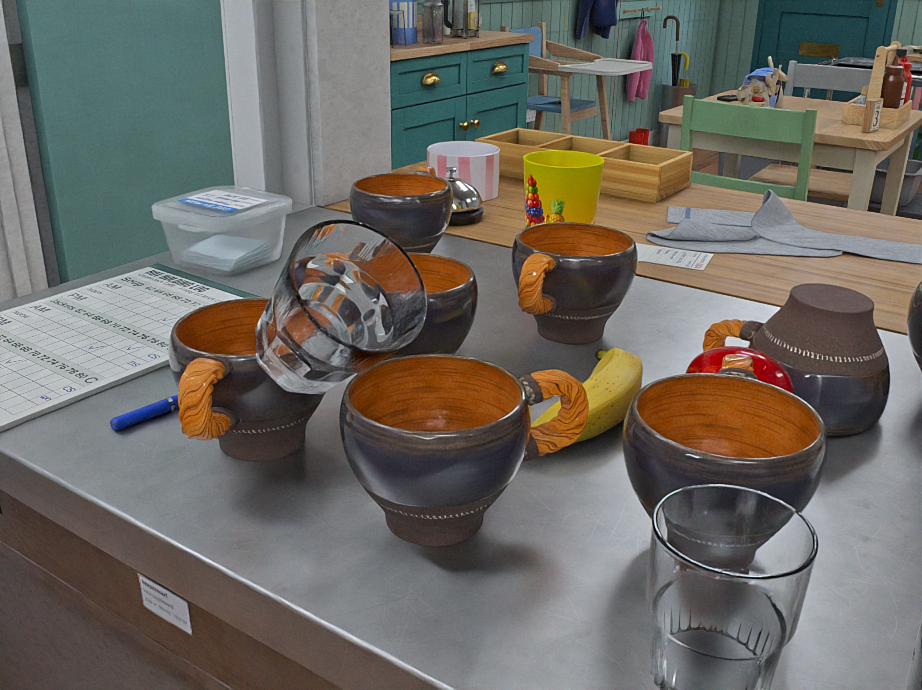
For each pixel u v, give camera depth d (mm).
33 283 1914
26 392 688
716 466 454
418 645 453
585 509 565
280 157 1208
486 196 1240
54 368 728
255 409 571
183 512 556
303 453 623
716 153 5969
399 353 676
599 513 562
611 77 5341
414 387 572
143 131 2020
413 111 3163
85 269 1991
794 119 2442
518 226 1132
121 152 1989
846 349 637
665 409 548
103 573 640
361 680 463
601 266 747
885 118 2707
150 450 623
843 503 574
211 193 996
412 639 457
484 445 480
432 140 3308
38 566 702
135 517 550
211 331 643
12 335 788
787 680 433
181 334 614
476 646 453
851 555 524
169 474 595
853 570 511
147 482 586
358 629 463
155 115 2035
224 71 2156
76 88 1865
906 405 700
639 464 486
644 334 822
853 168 2637
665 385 539
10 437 635
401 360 559
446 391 575
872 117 2616
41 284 1930
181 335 615
